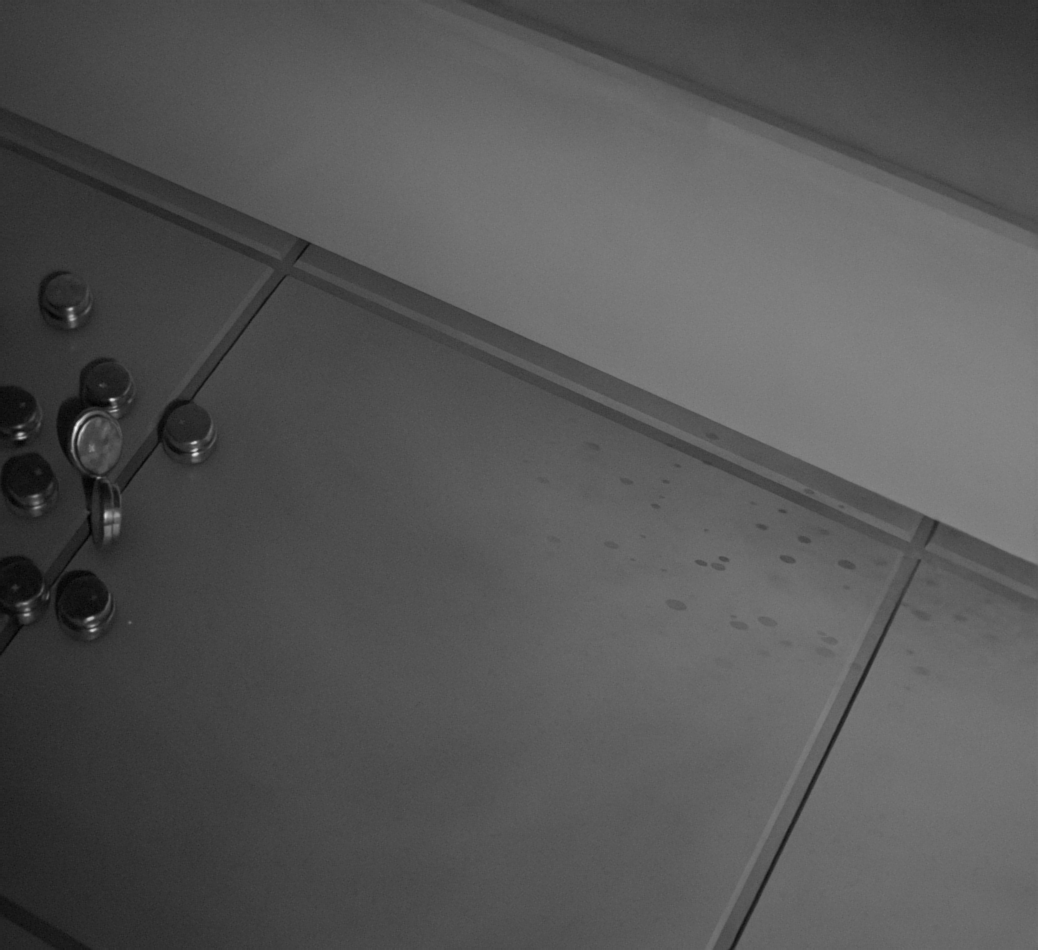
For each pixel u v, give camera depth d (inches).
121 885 25.18
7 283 30.63
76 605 27.12
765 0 26.68
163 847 25.49
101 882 25.20
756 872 25.53
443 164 29.53
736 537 28.29
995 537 28.20
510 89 28.52
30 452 28.87
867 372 27.98
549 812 25.88
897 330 27.51
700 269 28.43
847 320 27.78
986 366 27.15
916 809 25.97
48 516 28.26
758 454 29.08
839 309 27.76
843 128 26.98
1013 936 25.00
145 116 31.51
